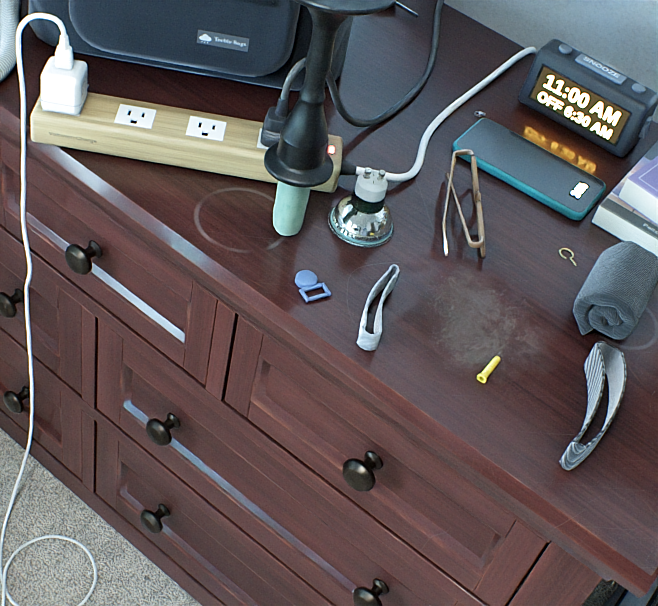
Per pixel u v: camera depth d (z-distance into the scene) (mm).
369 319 851
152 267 990
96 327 1124
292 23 966
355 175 977
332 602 1111
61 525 1462
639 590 734
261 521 1116
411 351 834
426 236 935
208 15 964
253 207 920
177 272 967
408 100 1070
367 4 704
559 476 774
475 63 1155
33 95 974
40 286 1159
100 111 921
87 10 965
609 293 845
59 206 1058
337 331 835
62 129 909
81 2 959
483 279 909
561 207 988
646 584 729
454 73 1132
